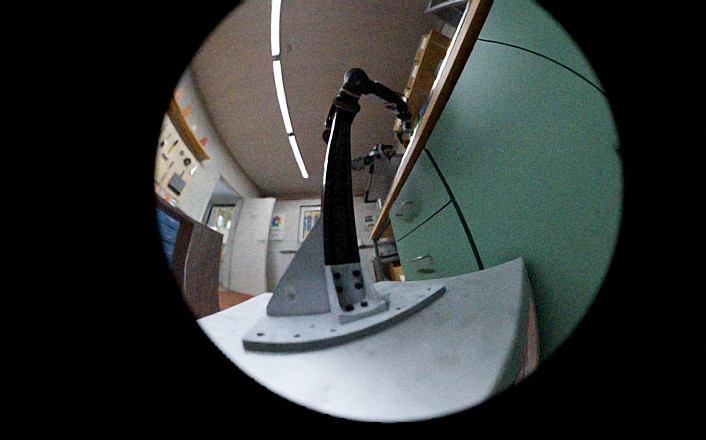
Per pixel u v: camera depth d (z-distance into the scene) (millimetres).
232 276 891
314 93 1323
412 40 992
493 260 172
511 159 149
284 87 1081
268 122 1356
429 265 378
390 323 87
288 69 918
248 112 1061
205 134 642
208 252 257
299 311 93
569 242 54
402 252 604
